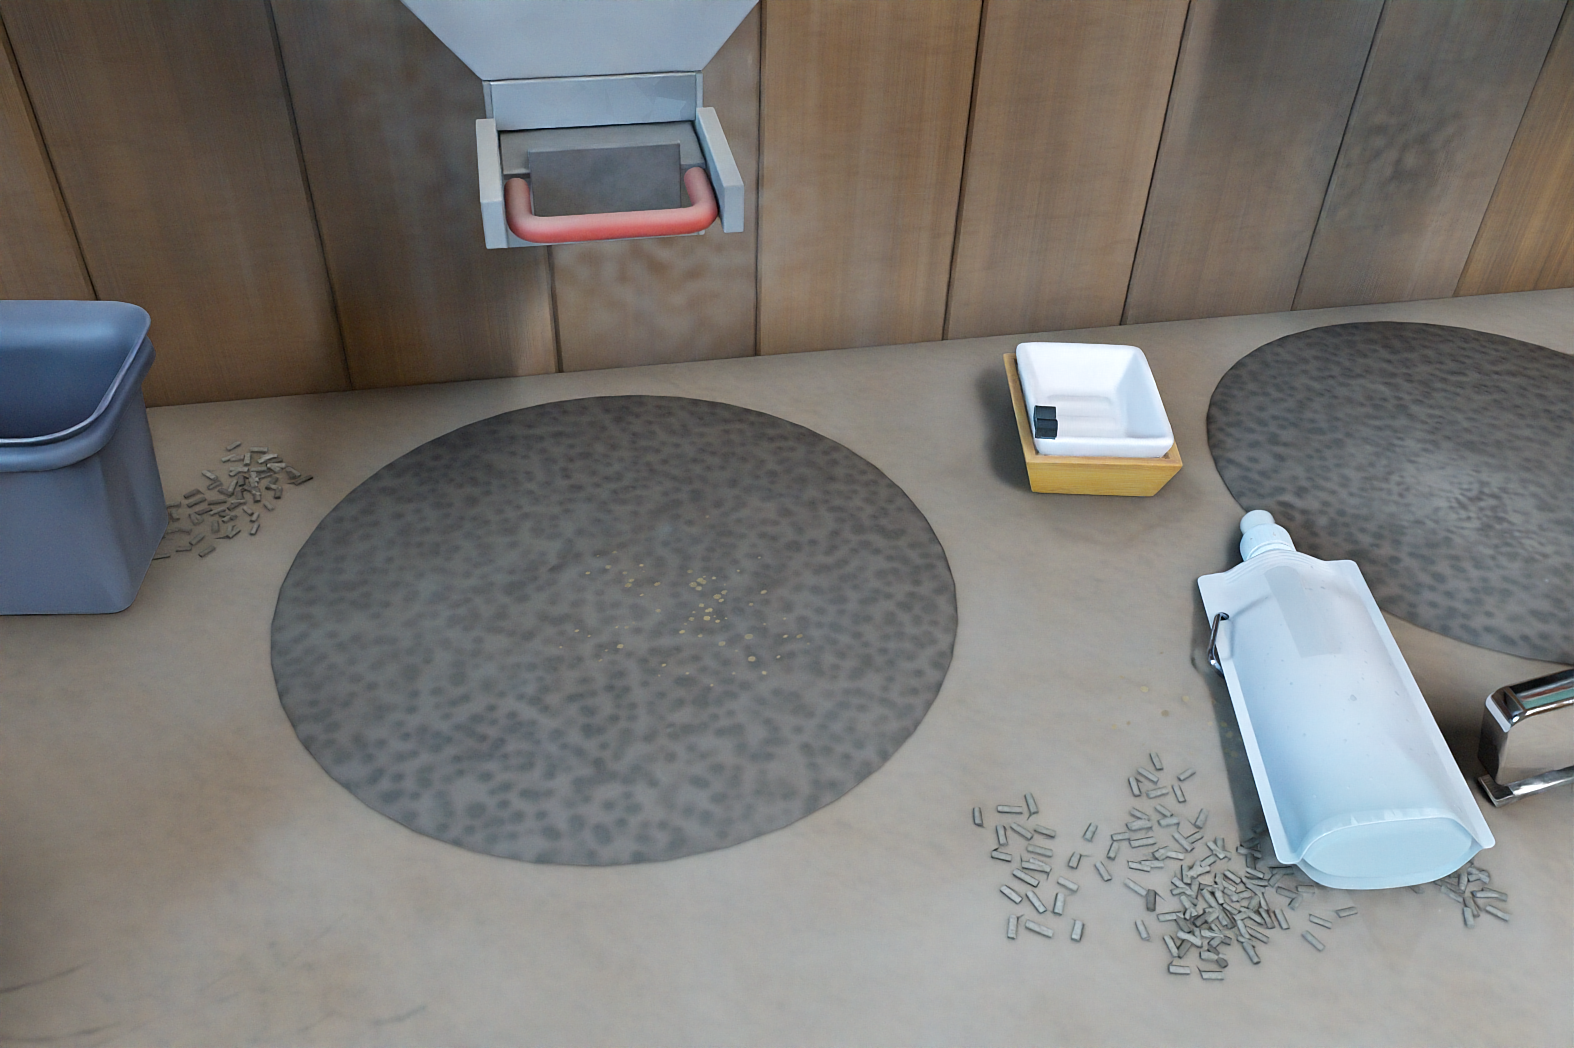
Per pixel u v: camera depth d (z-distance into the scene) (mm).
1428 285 1076
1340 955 617
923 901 632
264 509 834
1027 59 886
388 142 836
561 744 693
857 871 644
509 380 951
